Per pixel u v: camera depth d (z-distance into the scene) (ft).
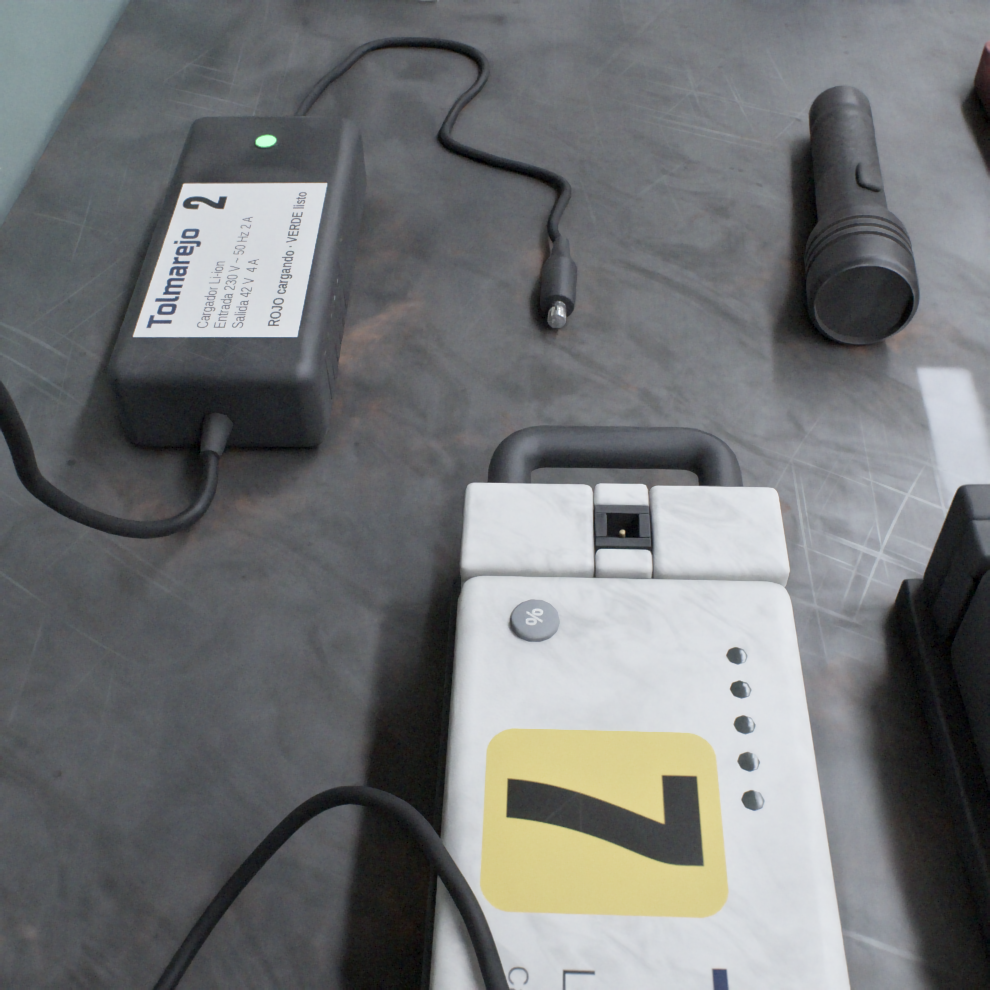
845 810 1.232
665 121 2.088
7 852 1.220
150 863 1.209
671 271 1.815
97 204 1.958
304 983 1.127
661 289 1.788
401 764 1.277
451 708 1.103
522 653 1.121
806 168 1.986
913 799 1.239
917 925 1.152
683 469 1.405
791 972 0.924
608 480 1.538
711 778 1.032
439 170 2.003
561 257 1.762
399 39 2.264
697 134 2.059
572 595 1.165
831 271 1.611
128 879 1.198
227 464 1.569
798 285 1.788
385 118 2.111
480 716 1.078
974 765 1.212
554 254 1.776
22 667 1.367
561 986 0.920
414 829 0.999
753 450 1.568
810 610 1.398
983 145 2.020
